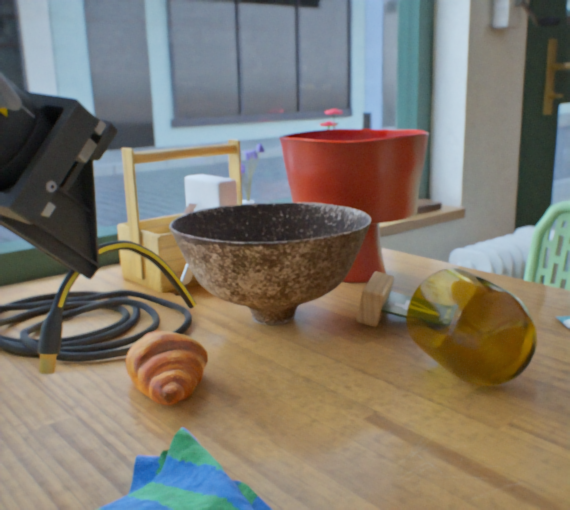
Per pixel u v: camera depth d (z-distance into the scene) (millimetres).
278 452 439
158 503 364
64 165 369
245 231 749
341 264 620
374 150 723
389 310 655
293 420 481
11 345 610
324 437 457
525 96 1929
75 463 432
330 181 743
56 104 376
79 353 588
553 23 1745
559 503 380
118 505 372
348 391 524
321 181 748
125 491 400
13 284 1189
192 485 380
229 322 683
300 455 435
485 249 1576
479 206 1896
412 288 783
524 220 2048
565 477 405
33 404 514
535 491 392
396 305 672
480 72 1785
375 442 449
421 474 411
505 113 1895
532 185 2055
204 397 519
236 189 843
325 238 583
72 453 443
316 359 587
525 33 1887
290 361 584
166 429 472
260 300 612
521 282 797
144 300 760
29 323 693
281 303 619
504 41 1830
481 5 1736
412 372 556
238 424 477
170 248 779
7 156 368
